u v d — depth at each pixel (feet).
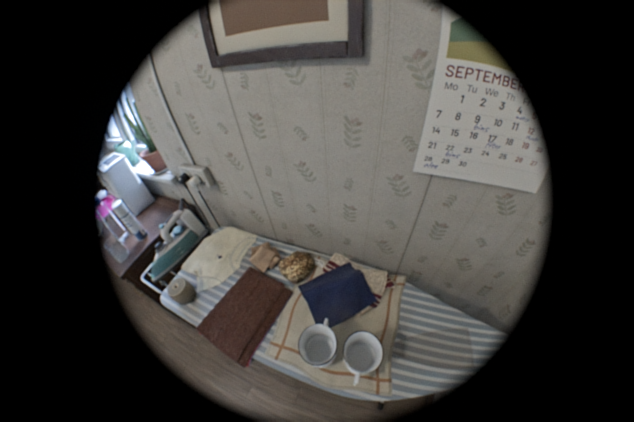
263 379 3.424
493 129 1.114
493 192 1.400
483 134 1.157
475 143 1.211
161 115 2.080
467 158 1.292
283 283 2.031
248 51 1.284
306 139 1.678
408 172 1.558
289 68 1.340
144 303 4.544
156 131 2.302
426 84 1.131
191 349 3.796
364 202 1.914
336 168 1.767
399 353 1.491
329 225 2.326
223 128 1.904
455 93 1.077
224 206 2.871
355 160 1.650
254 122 1.740
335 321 1.708
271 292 1.911
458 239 1.810
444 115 1.178
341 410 2.983
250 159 2.059
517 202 1.368
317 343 1.540
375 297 1.840
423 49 1.017
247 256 2.302
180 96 1.811
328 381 1.380
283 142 1.778
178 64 1.573
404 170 1.558
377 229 2.096
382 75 1.185
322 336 1.564
